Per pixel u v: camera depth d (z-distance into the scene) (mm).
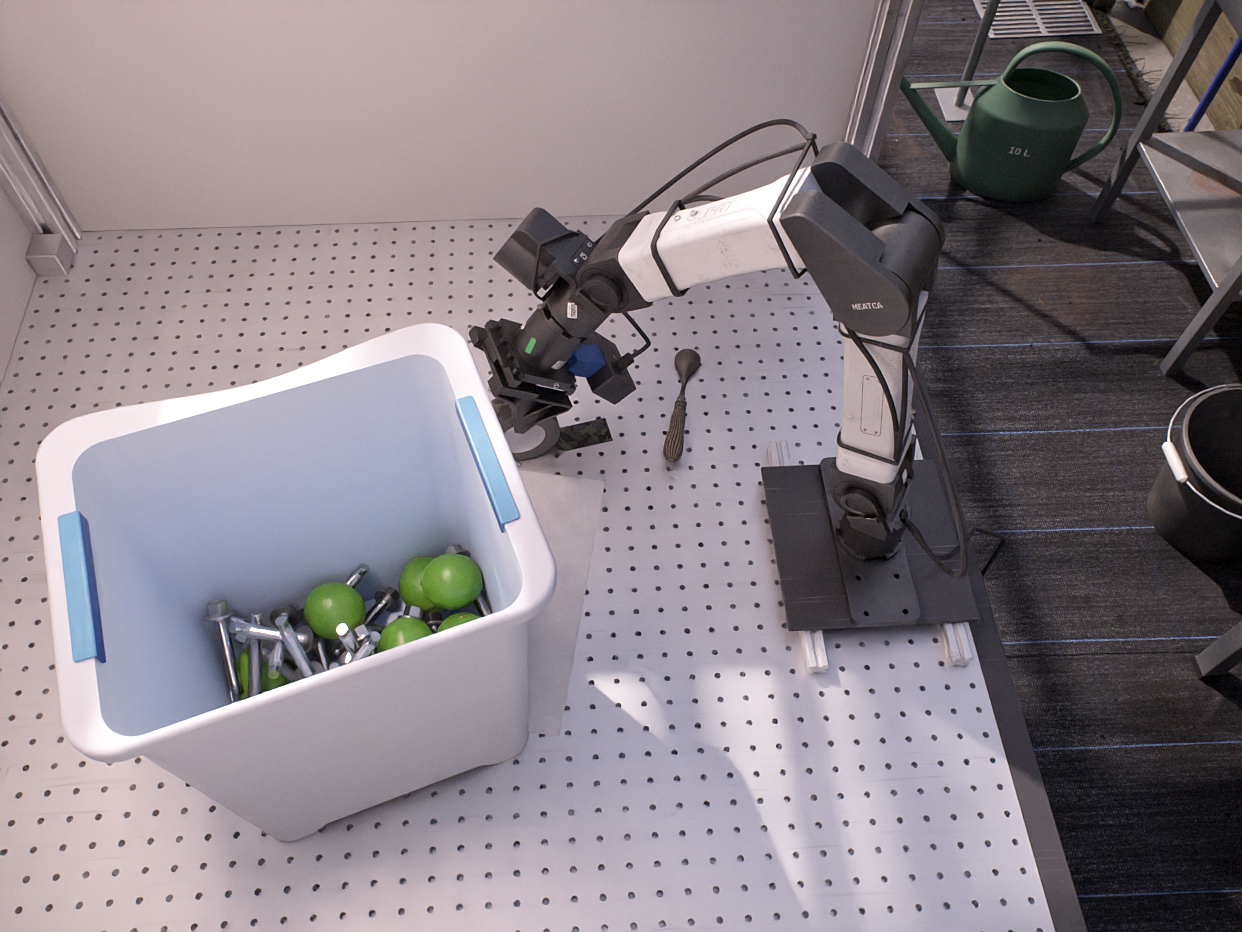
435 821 959
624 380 1085
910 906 914
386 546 990
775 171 1342
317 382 800
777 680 1027
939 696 1021
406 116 1233
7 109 1183
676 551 1105
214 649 961
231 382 1222
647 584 1083
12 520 1114
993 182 2646
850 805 961
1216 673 1945
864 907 913
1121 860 1783
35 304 1282
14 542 1099
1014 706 1020
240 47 1144
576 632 1052
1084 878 1765
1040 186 2640
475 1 1116
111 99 1190
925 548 956
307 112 1220
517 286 1313
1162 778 1861
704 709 1009
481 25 1140
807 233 741
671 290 880
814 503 1111
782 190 764
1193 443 2140
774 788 968
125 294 1299
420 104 1220
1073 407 2317
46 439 766
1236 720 1923
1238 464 2155
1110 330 2444
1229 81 2777
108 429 771
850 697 1019
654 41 1170
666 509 1134
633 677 1026
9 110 1188
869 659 1041
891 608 1032
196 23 1118
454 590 944
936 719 1008
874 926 904
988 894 921
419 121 1240
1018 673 1966
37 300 1286
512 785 966
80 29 1116
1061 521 2153
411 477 927
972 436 2269
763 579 1089
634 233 892
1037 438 2269
